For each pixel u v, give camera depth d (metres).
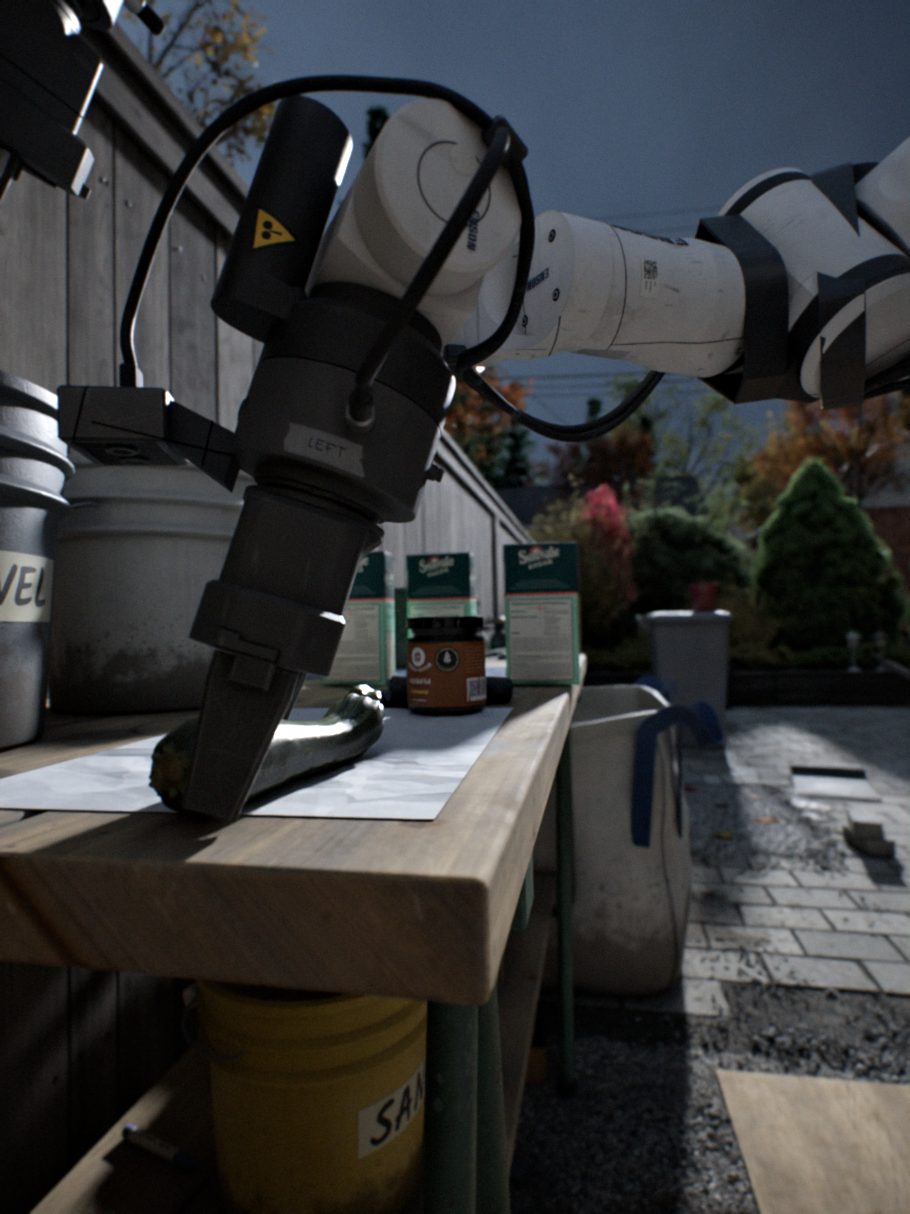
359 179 0.269
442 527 3.173
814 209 0.380
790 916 1.981
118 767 0.375
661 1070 1.311
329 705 0.664
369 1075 0.624
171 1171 0.716
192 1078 0.865
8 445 0.424
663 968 1.526
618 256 0.336
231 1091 0.627
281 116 0.285
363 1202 0.624
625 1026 1.463
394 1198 0.647
